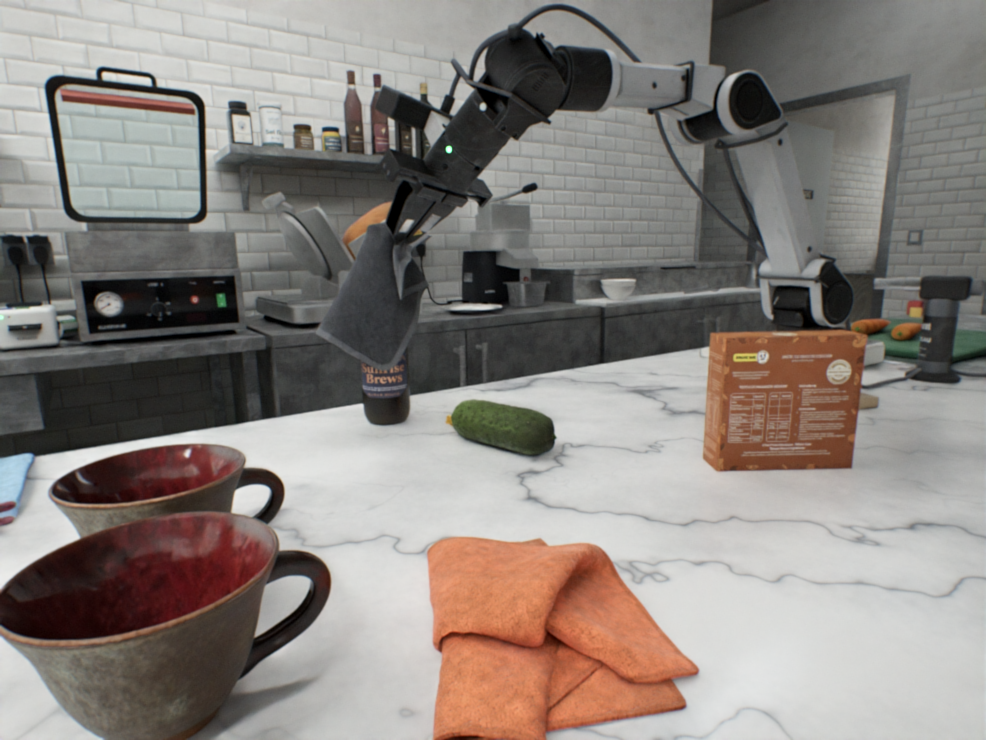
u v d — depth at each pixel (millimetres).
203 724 264
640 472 567
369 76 2497
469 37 2727
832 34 4111
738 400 551
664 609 351
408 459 614
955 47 3566
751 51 4596
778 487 526
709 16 3599
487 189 698
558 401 841
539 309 2391
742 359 543
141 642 215
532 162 3036
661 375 1001
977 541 424
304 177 2413
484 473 572
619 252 3487
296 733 264
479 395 884
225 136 2228
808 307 763
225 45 2181
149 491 413
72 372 2075
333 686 292
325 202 2477
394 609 355
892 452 609
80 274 1543
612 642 296
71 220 2006
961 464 572
